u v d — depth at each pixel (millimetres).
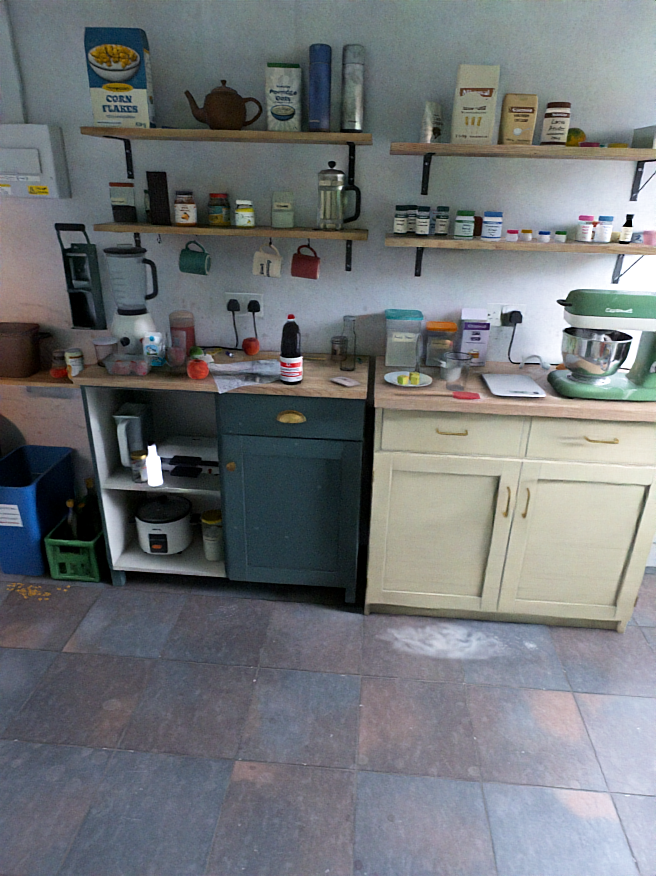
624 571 2062
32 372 2277
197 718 1792
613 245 1878
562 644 2126
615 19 1817
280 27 1891
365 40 1888
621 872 1419
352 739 1739
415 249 2136
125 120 1915
